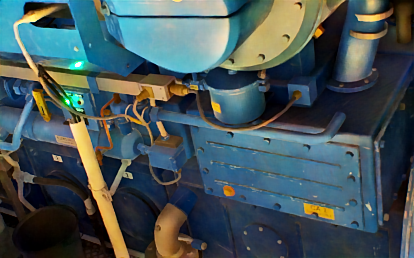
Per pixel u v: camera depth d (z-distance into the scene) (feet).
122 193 7.961
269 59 4.617
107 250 8.528
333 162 5.451
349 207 5.632
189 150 6.419
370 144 5.219
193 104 6.260
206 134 6.150
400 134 5.831
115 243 6.512
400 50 6.279
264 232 6.989
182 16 4.009
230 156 6.131
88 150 5.921
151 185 7.766
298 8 4.211
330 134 5.110
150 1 4.066
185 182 7.426
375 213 5.607
